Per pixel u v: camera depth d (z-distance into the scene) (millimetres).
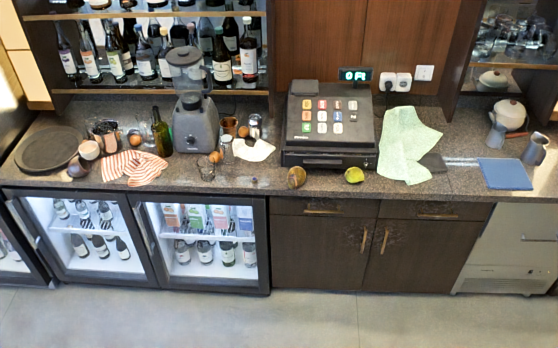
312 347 2276
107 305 2484
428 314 2385
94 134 1938
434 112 2183
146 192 1912
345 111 1911
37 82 2080
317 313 2417
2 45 1946
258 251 2124
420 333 2308
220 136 2096
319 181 1859
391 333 2315
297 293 2511
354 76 1947
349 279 2309
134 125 2181
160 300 2502
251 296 2506
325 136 1851
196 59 1741
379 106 2231
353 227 2014
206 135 1930
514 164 1883
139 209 1975
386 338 2296
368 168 1868
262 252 2127
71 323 2405
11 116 2086
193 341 2318
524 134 2016
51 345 2311
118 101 2340
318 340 2303
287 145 1869
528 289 2306
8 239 2155
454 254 2100
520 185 1792
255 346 2290
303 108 1927
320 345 2283
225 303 2478
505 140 2014
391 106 2228
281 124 2148
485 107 2190
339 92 1978
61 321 2414
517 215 1878
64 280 2473
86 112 2278
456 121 2126
